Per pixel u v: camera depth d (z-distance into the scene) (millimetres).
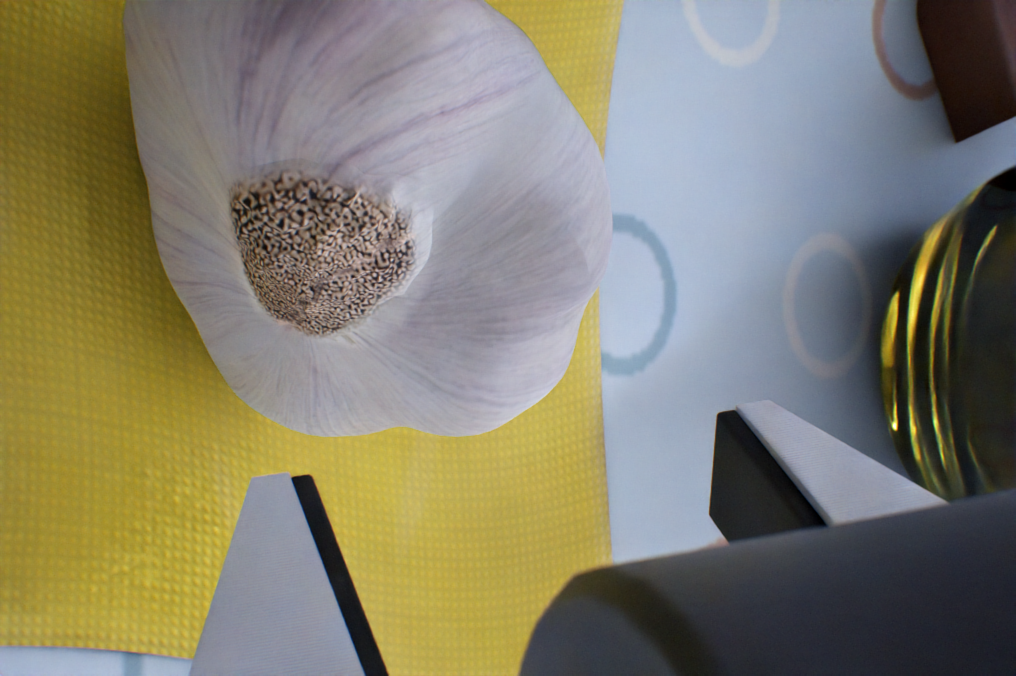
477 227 206
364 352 213
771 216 308
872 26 327
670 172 294
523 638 271
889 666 61
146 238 234
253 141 197
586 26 282
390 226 202
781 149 310
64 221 226
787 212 311
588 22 282
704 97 299
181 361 236
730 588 66
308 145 197
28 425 222
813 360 314
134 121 213
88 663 227
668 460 292
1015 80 328
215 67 195
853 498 147
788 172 311
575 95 280
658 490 290
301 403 221
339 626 131
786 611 64
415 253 205
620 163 287
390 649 256
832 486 149
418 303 209
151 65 201
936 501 146
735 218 303
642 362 289
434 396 214
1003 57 327
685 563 70
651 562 72
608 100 284
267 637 130
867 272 324
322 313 210
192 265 215
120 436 230
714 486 163
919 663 61
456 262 207
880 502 146
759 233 306
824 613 64
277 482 149
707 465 298
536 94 212
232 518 240
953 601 64
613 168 286
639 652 66
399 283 207
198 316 220
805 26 315
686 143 296
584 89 281
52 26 225
